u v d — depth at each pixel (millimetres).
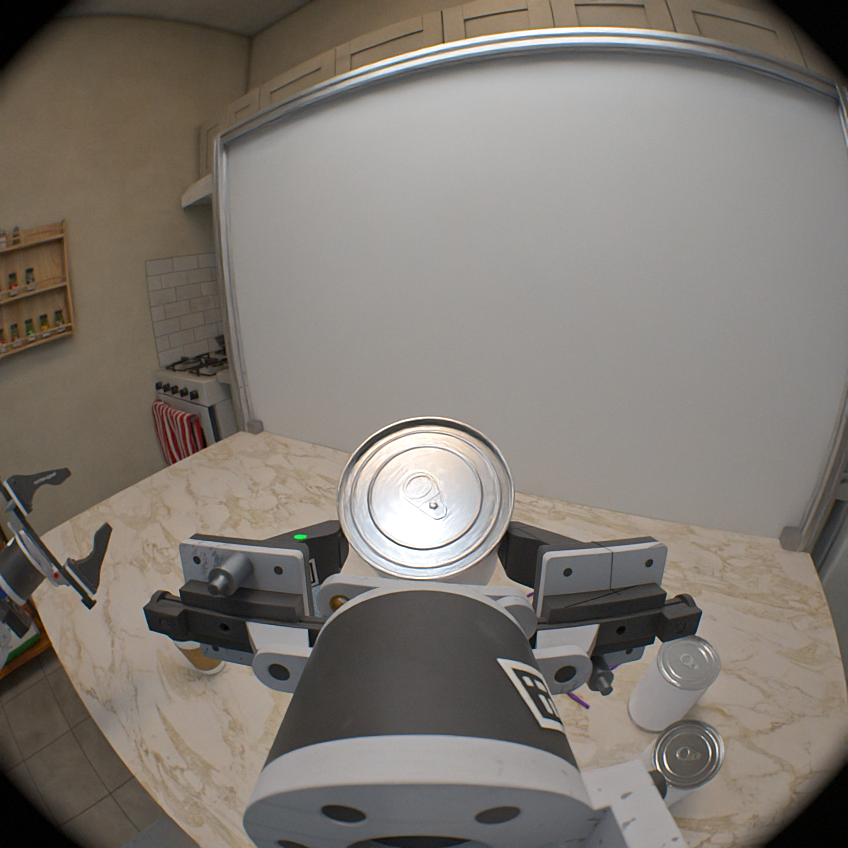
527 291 698
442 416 884
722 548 599
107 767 619
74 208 1087
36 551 251
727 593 495
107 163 1142
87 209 1146
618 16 573
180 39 1111
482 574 190
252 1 1082
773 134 353
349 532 172
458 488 179
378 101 675
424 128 661
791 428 519
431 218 732
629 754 299
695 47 329
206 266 1792
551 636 96
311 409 1080
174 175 1471
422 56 566
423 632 65
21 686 731
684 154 466
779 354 498
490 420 830
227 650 112
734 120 385
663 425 655
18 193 808
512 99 564
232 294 1065
